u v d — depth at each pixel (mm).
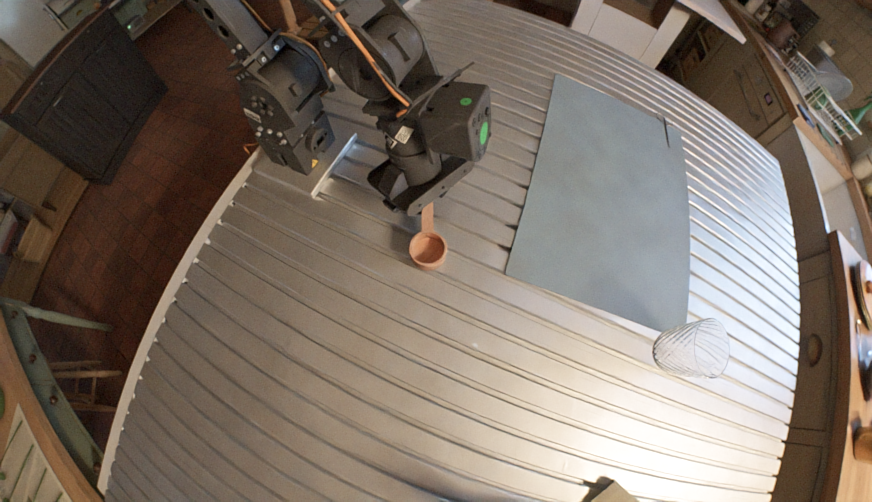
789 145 619
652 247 427
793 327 380
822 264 441
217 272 396
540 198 447
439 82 259
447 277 413
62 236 1257
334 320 392
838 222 567
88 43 857
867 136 453
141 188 1383
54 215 1314
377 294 394
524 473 320
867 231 423
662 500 298
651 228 438
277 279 396
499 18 633
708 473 299
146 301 1160
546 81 548
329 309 385
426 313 388
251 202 436
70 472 290
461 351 373
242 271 398
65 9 1194
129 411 310
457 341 377
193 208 1338
